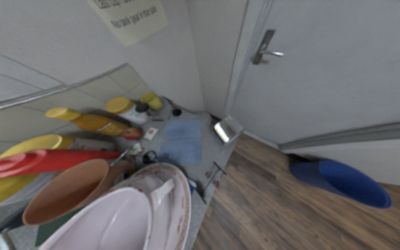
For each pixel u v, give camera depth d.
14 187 0.324
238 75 0.654
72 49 0.331
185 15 0.557
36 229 0.338
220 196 1.023
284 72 0.586
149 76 0.511
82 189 0.329
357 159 0.785
